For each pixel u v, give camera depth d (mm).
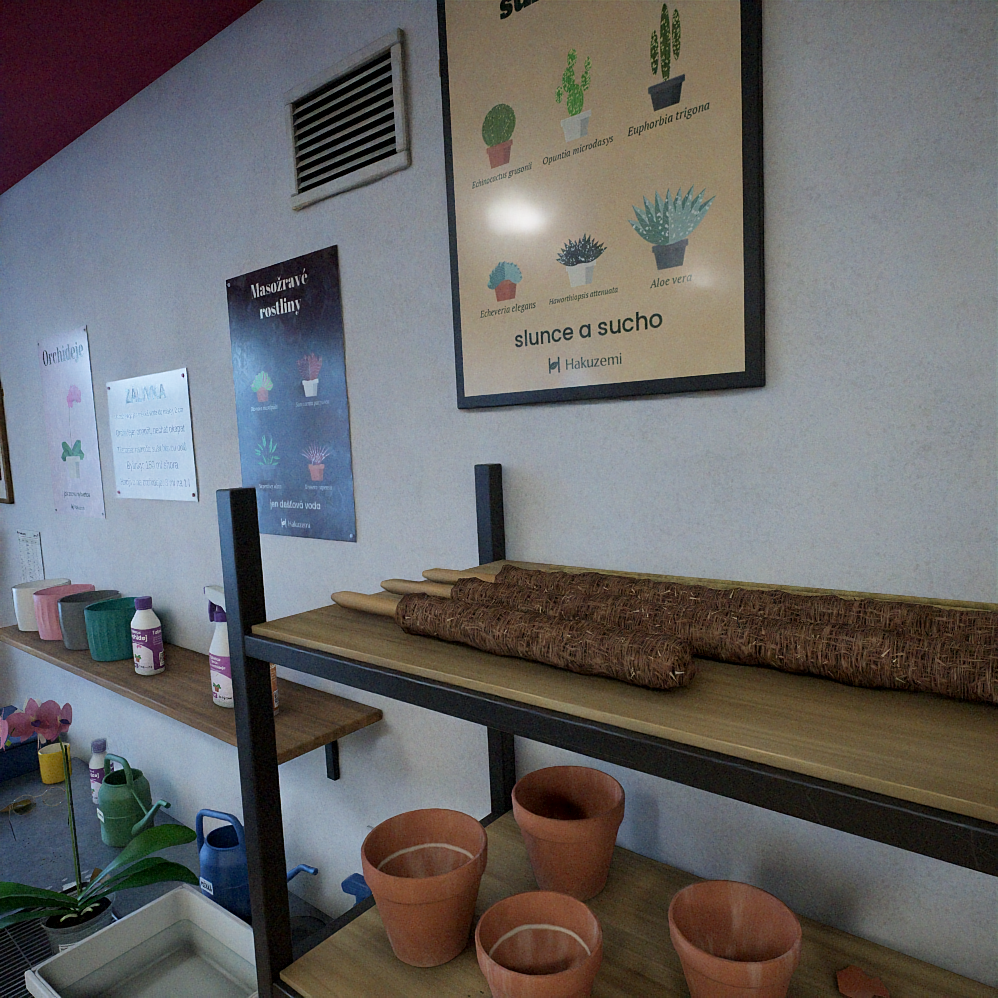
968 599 698
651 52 825
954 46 659
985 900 715
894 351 716
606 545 952
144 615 1529
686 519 876
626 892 869
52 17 1309
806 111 744
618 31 847
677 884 880
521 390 993
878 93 701
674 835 933
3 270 2248
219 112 1414
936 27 666
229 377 1490
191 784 1795
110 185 1736
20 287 2173
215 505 1580
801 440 781
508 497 1050
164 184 1575
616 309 887
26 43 1388
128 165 1669
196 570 1665
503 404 1017
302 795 1481
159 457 1714
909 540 725
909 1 678
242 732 742
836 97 725
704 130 795
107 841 1748
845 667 477
